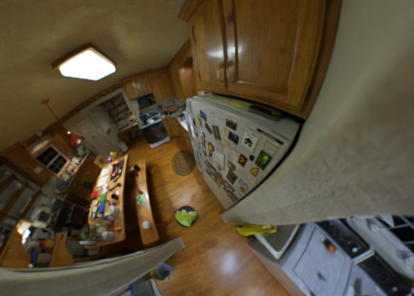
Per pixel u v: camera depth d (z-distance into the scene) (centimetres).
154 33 43.9
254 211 25.9
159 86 217.0
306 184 7.9
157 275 39.9
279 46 12.9
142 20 24.3
